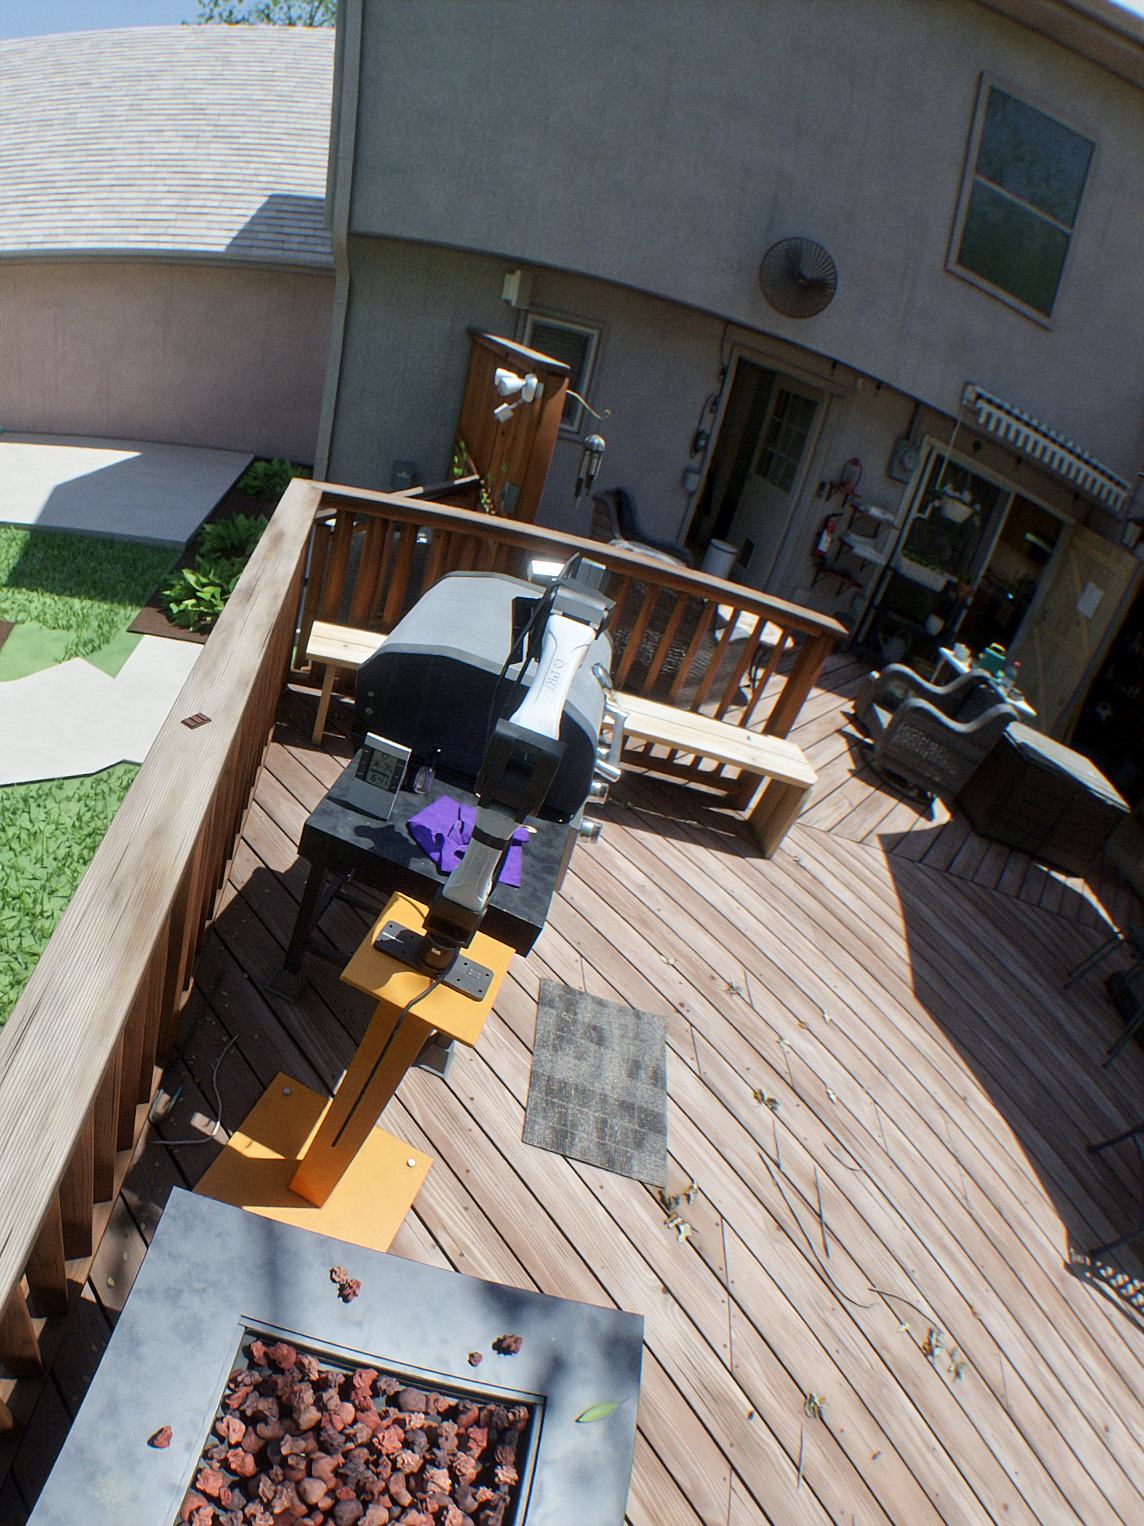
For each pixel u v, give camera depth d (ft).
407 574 9.767
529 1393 2.744
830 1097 5.849
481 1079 6.463
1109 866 8.476
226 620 5.993
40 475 27.063
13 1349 3.749
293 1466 2.573
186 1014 7.113
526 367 8.841
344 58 10.710
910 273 8.259
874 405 11.352
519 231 12.145
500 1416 2.660
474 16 9.205
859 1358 3.804
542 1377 2.778
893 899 8.045
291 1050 6.790
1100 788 7.303
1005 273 6.743
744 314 11.042
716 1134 5.757
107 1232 5.518
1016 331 7.354
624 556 8.244
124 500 24.492
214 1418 2.811
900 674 10.303
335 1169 5.152
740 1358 4.149
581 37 8.618
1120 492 7.249
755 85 7.534
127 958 3.378
